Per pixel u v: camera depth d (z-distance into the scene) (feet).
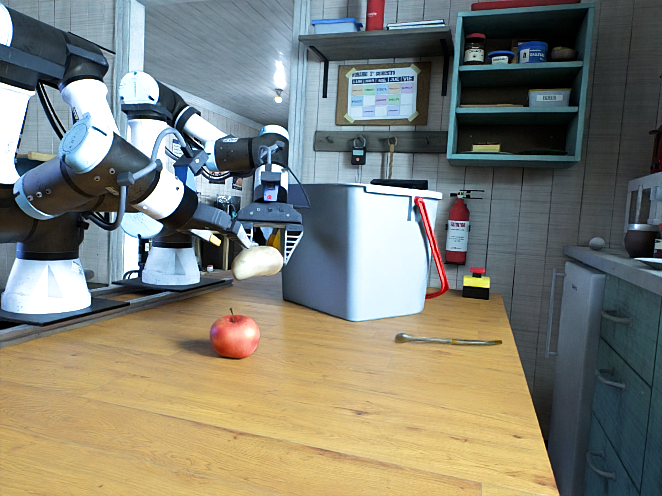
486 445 1.464
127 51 7.991
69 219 2.524
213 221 2.112
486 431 1.561
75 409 1.547
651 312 3.065
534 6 5.380
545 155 5.381
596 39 5.862
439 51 6.257
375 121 6.748
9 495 1.089
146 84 3.009
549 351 6.220
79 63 2.241
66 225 2.511
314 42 6.192
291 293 3.511
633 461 3.169
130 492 1.126
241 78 15.800
